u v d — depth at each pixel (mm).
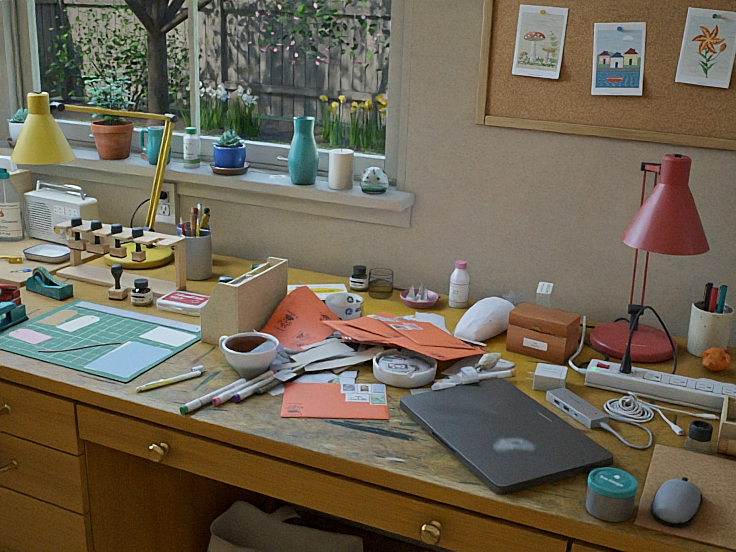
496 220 1996
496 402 1489
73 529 1660
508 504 1222
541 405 1483
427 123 2000
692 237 1417
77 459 1597
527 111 1883
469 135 1966
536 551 1236
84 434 1569
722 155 1750
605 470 1220
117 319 1829
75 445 1588
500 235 2002
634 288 1904
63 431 1591
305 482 1380
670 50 1725
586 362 1692
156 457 1461
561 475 1281
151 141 2256
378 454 1339
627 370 1571
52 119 1969
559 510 1207
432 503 1294
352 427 1419
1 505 1737
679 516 1161
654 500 1198
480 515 1268
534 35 1830
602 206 1884
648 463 1337
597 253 1918
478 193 1996
